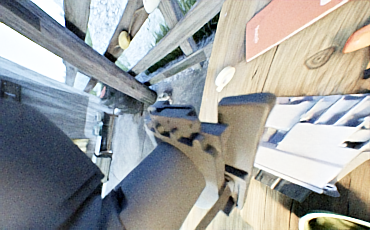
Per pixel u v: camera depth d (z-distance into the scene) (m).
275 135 0.287
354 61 0.258
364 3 0.268
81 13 0.990
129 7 0.848
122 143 2.786
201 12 0.797
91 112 3.081
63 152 0.052
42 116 0.058
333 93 0.262
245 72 0.358
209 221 0.071
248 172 0.072
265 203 0.299
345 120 0.238
